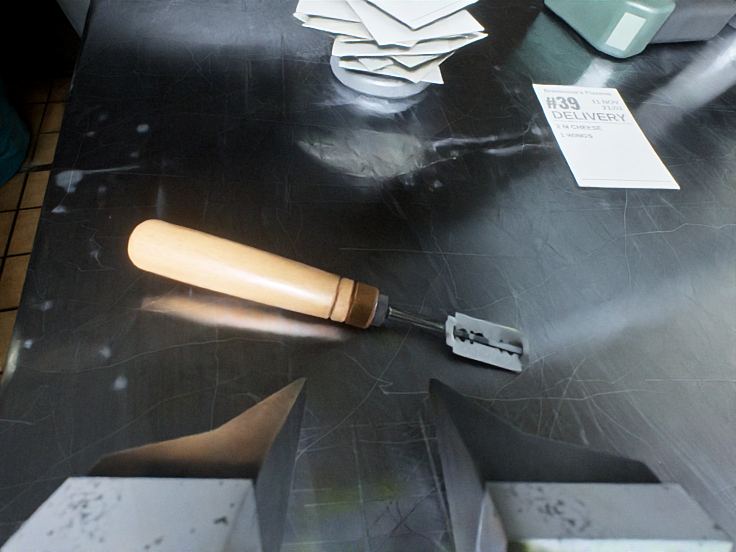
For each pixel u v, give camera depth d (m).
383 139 0.239
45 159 1.343
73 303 0.166
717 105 0.292
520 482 0.072
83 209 0.192
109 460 0.078
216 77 0.258
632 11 0.286
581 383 0.166
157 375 0.153
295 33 0.296
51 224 0.186
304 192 0.211
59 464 0.134
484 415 0.100
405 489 0.139
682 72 0.314
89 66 0.253
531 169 0.236
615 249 0.208
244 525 0.066
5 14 1.383
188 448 0.082
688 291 0.197
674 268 0.204
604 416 0.159
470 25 0.219
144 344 0.159
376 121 0.248
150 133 0.225
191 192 0.204
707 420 0.162
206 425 0.145
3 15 1.384
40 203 1.243
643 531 0.060
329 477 0.139
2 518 0.125
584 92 0.283
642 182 0.236
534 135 0.254
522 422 0.155
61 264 0.175
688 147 0.261
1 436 0.137
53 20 1.434
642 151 0.253
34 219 1.209
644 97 0.289
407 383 0.160
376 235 0.199
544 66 0.301
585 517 0.062
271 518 0.084
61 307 0.165
